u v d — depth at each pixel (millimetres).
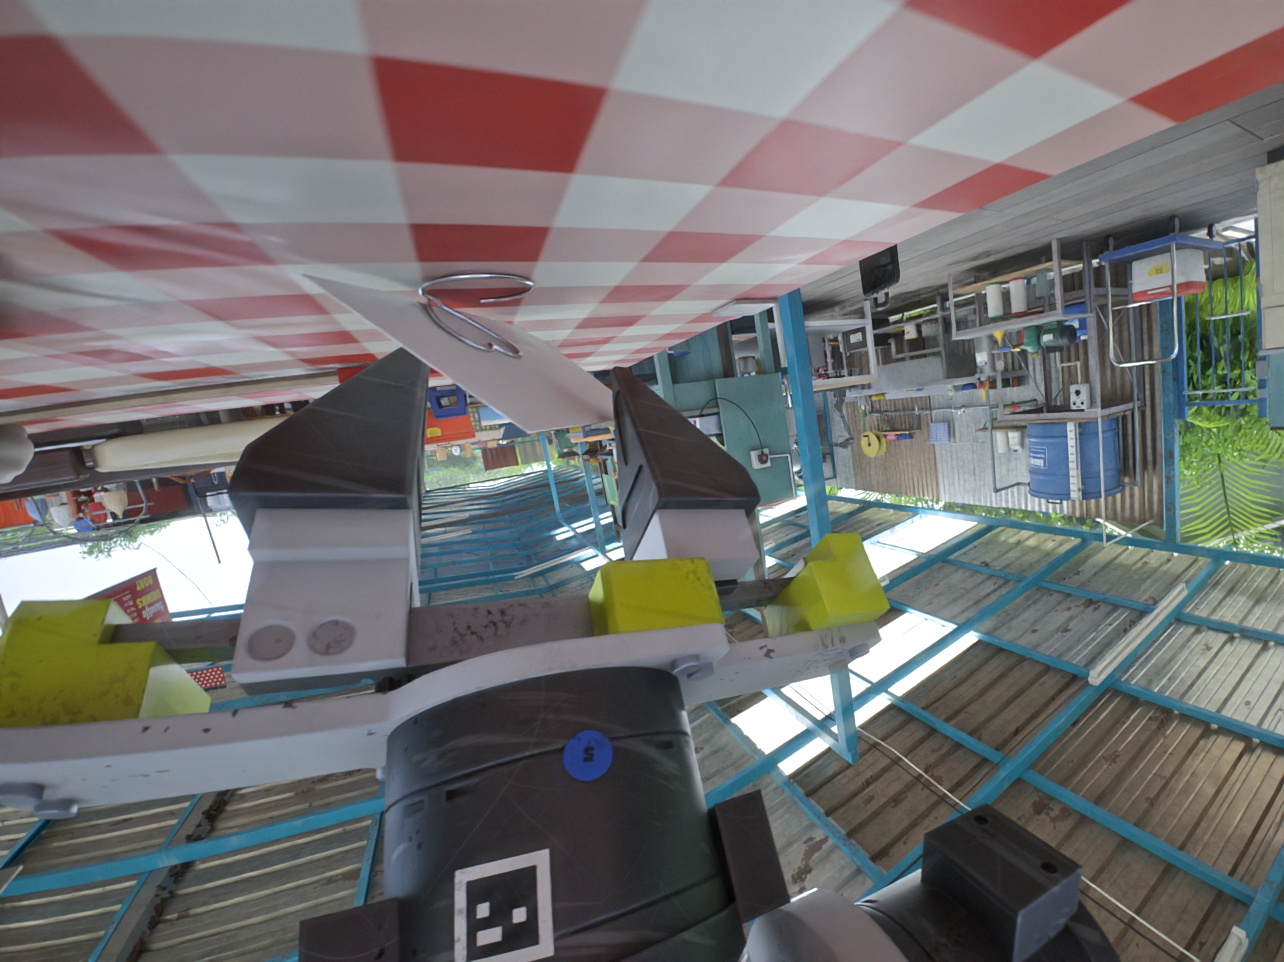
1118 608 3883
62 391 168
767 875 95
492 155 74
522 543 10498
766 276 176
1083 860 2142
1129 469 4323
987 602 4391
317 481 86
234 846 2492
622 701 89
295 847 2614
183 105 50
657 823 81
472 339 136
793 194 106
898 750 3033
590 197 94
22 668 66
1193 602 3666
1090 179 2278
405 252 105
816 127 80
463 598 7186
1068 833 2287
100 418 242
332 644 81
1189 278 3239
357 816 2801
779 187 102
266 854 2547
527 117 66
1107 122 89
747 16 54
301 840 2675
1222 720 2580
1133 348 3845
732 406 2507
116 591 4126
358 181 74
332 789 3116
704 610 105
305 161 66
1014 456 5243
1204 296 6420
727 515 130
